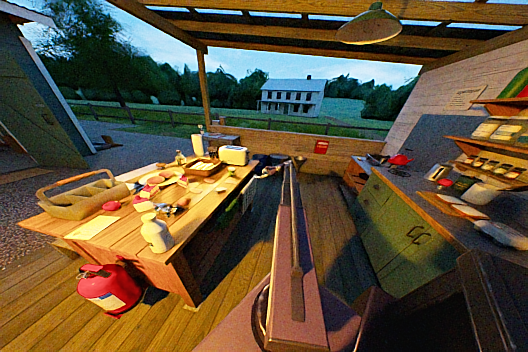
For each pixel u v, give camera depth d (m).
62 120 2.897
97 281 0.649
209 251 1.183
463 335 0.252
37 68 2.513
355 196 2.280
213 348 0.301
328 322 0.349
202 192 0.979
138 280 0.883
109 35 10.584
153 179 1.002
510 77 1.149
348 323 0.350
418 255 0.885
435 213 0.874
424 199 1.017
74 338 0.840
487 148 1.190
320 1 1.285
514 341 0.145
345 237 1.648
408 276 0.918
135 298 0.816
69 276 1.122
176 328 0.903
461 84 1.516
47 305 0.961
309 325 0.243
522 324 0.158
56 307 0.955
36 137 2.427
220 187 1.005
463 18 1.178
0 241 1.343
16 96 2.081
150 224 0.503
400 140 2.244
